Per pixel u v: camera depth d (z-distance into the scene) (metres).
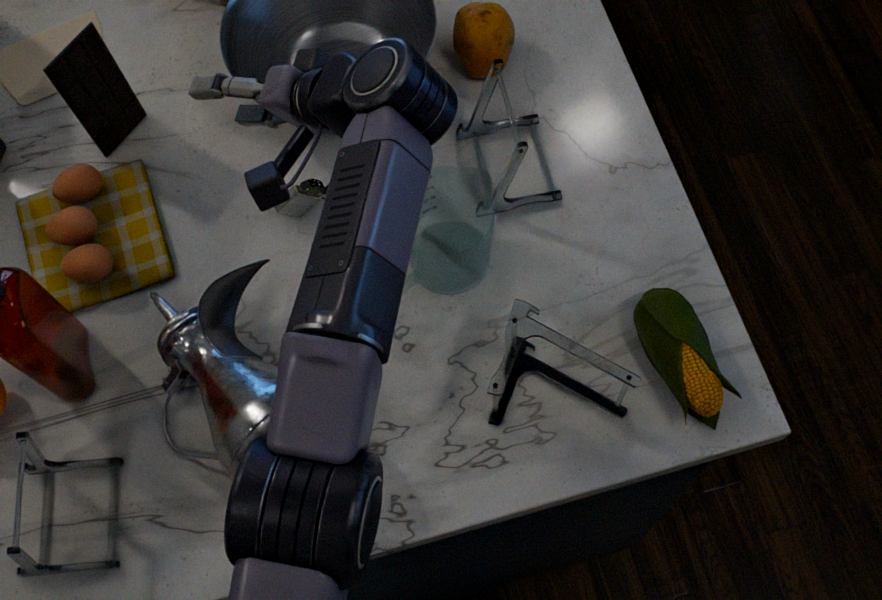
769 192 2.099
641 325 0.989
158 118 1.170
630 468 0.973
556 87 1.153
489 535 1.241
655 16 2.295
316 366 0.559
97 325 1.069
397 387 1.021
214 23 1.220
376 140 0.613
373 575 1.280
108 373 1.047
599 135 1.124
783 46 2.241
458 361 1.028
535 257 1.069
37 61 1.211
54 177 1.147
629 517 1.448
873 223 2.056
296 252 1.089
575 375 1.014
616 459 0.977
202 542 0.970
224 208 1.117
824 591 1.778
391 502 0.974
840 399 1.914
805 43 2.241
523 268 1.065
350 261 0.578
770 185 2.105
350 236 0.586
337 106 0.666
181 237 1.105
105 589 0.958
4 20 1.243
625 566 1.816
